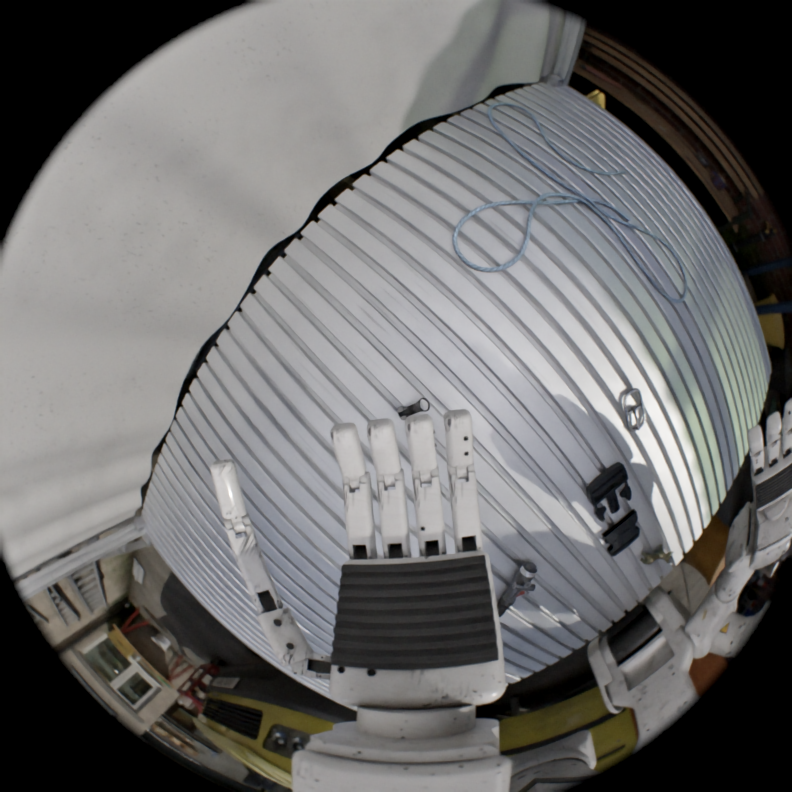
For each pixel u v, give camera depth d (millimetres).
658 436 270
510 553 327
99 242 99
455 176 280
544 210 267
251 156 168
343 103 168
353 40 82
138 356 251
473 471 151
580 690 806
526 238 272
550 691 1086
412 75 171
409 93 206
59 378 129
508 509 311
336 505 343
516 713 915
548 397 303
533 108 236
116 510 350
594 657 289
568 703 619
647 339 260
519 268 282
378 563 131
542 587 313
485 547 319
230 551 390
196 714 1358
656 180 210
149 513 432
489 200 279
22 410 71
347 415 329
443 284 301
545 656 322
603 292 267
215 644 1562
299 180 252
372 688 73
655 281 247
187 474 387
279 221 280
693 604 814
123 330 200
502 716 1184
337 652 88
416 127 477
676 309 246
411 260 312
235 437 360
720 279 205
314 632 384
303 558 364
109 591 1367
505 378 298
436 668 78
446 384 309
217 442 366
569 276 282
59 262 65
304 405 337
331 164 263
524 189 267
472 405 307
